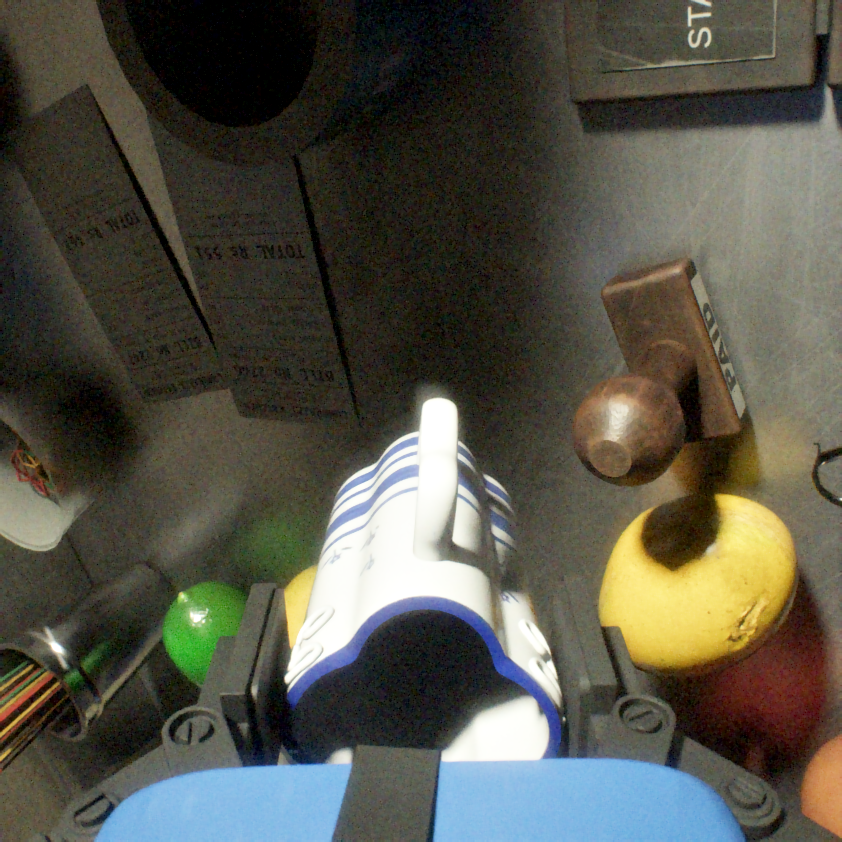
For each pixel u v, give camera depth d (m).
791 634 0.332
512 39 0.278
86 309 0.451
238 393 0.420
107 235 0.413
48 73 0.385
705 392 0.284
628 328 0.286
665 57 0.251
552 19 0.269
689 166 0.269
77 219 0.418
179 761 0.159
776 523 0.284
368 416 0.388
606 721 0.173
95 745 0.587
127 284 0.422
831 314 0.269
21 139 0.413
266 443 0.431
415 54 0.287
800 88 0.239
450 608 0.182
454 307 0.337
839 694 0.334
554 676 0.193
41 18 0.372
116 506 0.527
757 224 0.267
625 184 0.282
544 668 0.191
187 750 0.161
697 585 0.276
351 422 0.394
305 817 0.129
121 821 0.131
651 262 0.290
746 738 0.368
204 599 0.467
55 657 0.472
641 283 0.277
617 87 0.262
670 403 0.242
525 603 0.216
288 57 0.321
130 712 0.612
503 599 0.209
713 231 0.275
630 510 0.342
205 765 0.158
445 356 0.351
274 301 0.379
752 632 0.279
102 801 0.156
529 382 0.336
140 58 0.292
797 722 0.350
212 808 0.132
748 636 0.279
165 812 0.132
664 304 0.276
